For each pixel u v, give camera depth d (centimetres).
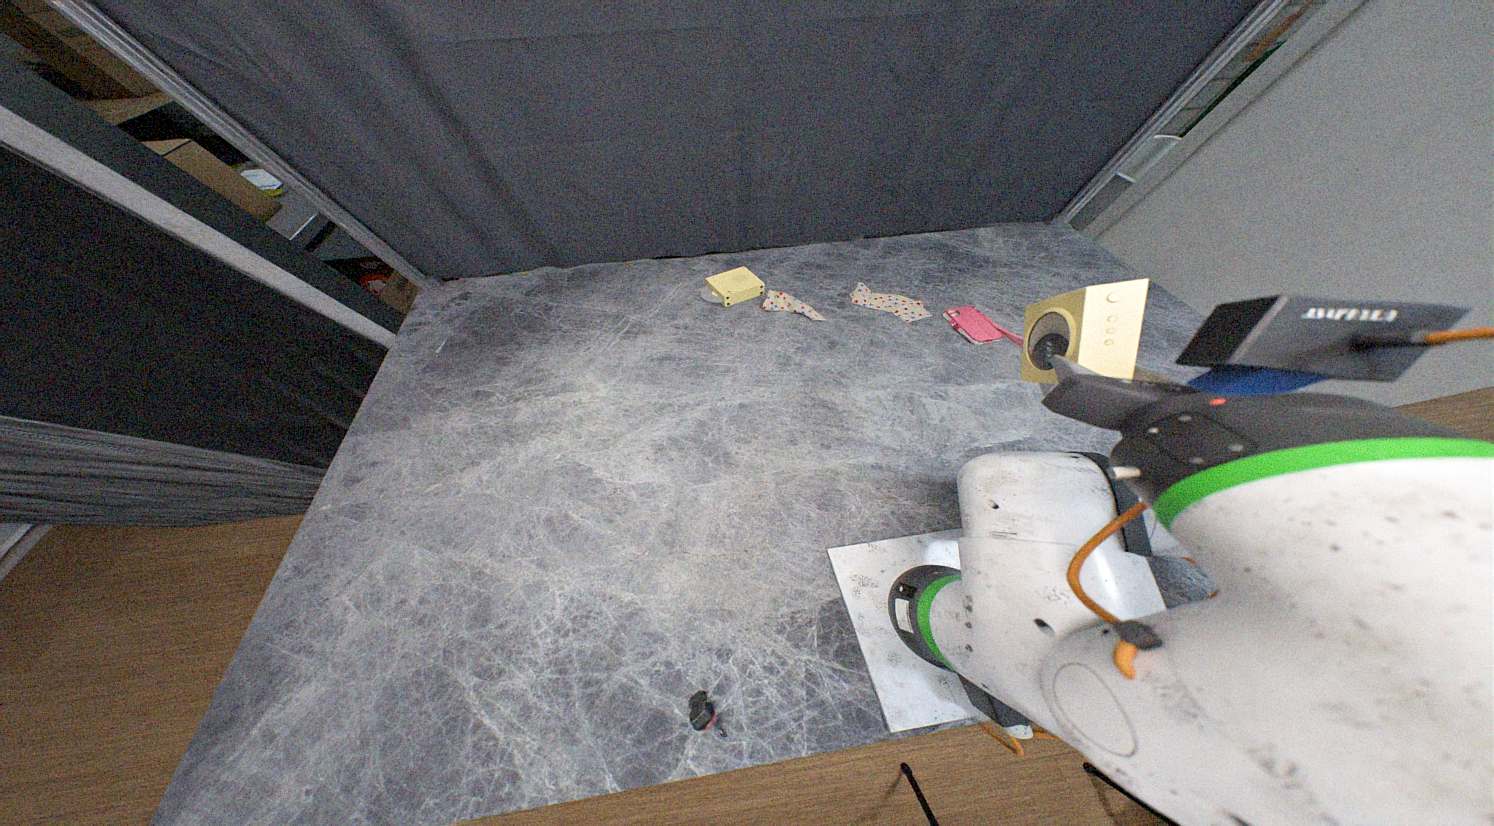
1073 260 88.1
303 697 41.5
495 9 48.6
